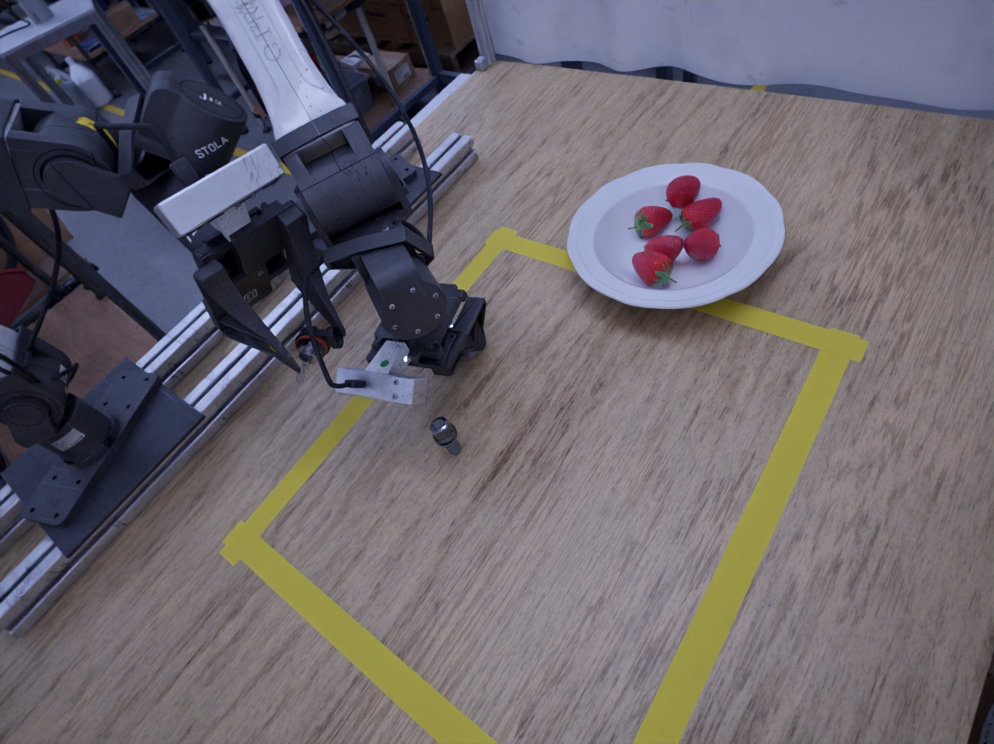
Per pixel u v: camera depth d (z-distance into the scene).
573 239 0.695
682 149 0.816
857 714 0.411
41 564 0.614
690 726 0.431
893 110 0.760
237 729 0.508
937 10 0.673
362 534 0.589
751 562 0.486
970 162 0.678
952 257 0.609
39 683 0.579
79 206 0.459
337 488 0.628
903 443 0.512
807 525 0.492
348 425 0.674
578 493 0.559
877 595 0.450
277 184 2.711
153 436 0.675
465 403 0.652
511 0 0.987
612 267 0.688
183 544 0.634
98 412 0.667
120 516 0.657
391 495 0.607
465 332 0.597
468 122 0.992
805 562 0.476
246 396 0.733
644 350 0.636
